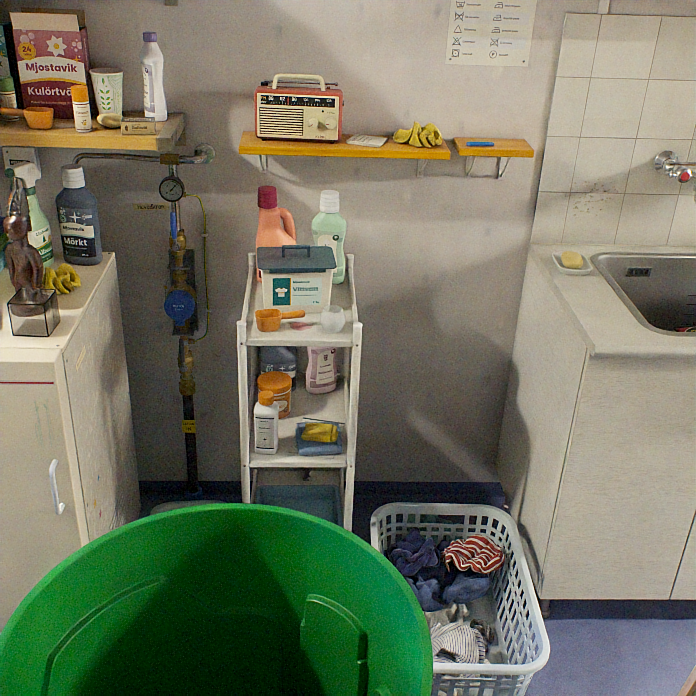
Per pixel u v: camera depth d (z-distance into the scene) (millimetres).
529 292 2315
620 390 1880
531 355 2286
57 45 1926
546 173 2219
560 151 2192
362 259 2324
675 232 2318
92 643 1397
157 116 2011
